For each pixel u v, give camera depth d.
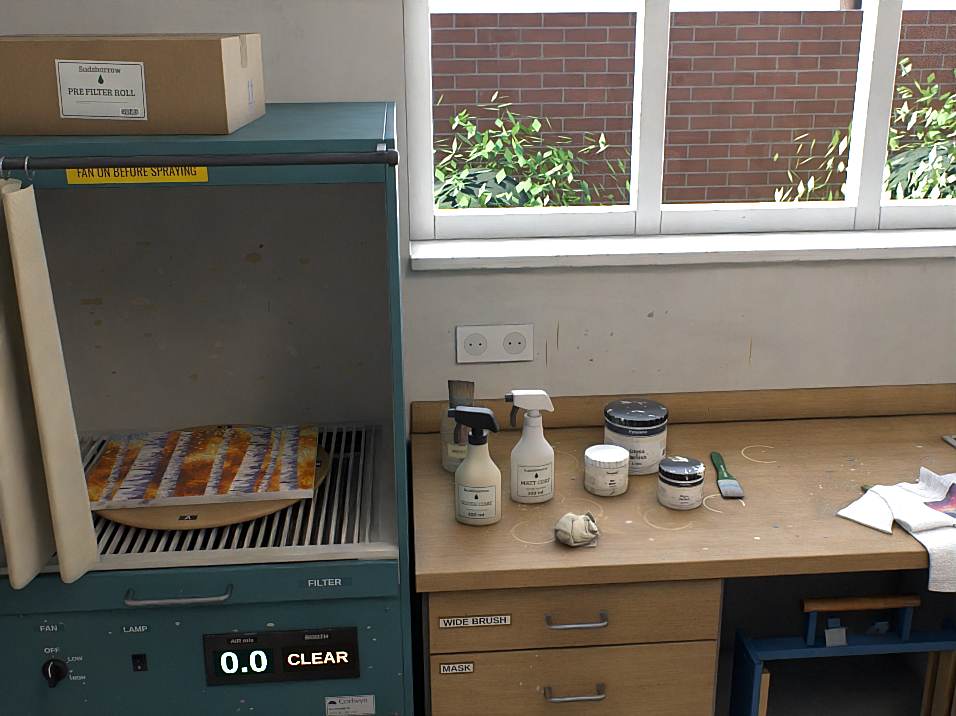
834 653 2.057
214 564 1.755
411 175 2.336
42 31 2.052
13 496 1.570
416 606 2.519
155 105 1.598
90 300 2.186
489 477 1.914
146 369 2.242
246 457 2.018
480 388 2.358
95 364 2.230
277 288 2.210
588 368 2.364
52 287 2.171
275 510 1.863
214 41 1.570
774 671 2.516
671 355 2.370
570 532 1.855
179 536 1.837
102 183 1.547
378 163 1.507
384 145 1.539
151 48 1.572
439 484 2.110
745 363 2.391
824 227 2.452
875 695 2.427
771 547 1.861
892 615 2.603
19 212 1.440
